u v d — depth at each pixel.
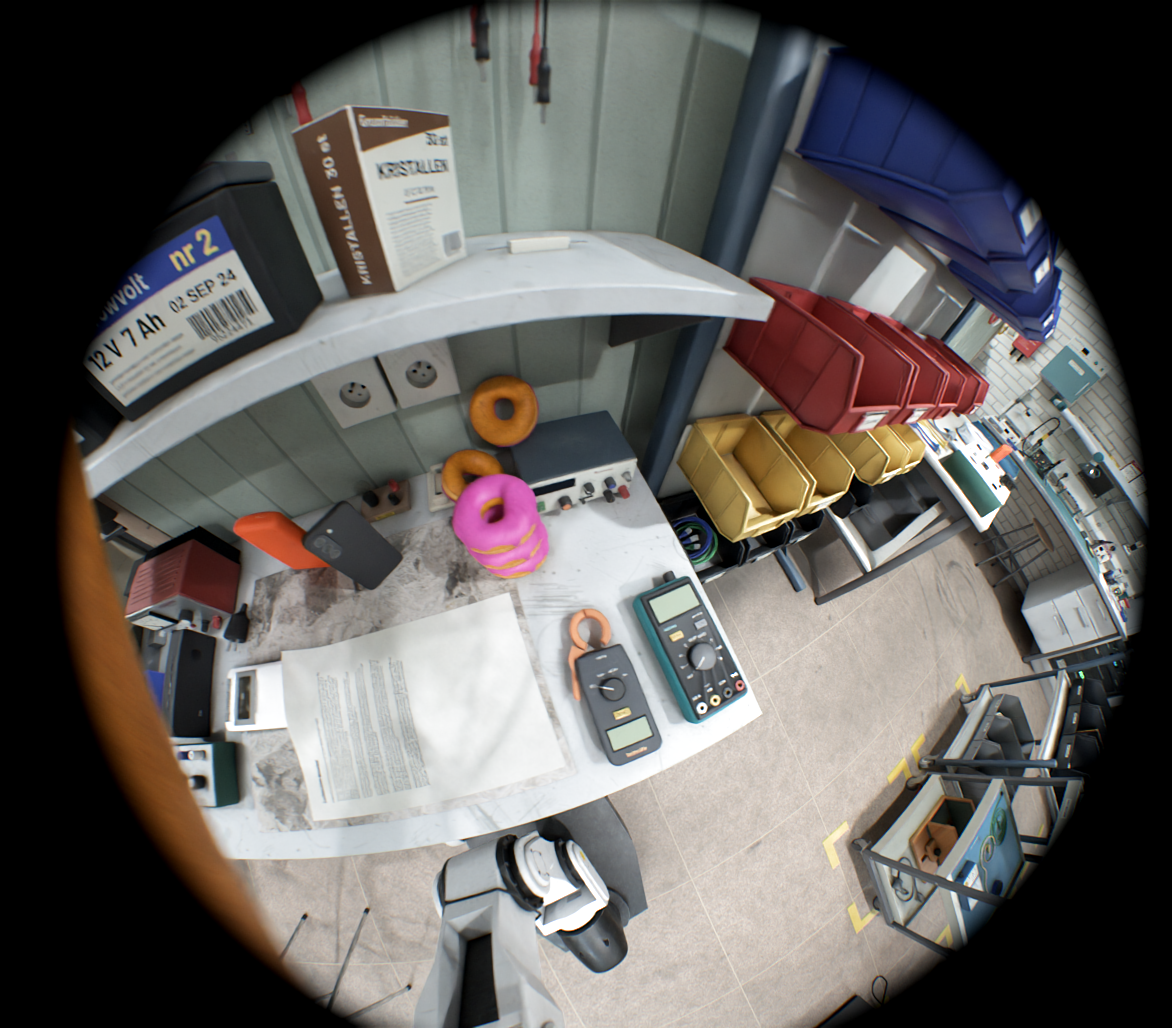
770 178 0.163
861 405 0.307
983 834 0.378
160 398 0.077
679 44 0.093
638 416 0.570
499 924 0.222
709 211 0.261
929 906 0.492
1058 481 0.997
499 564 0.340
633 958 0.537
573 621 0.361
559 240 0.180
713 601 1.256
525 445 0.420
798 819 0.808
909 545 1.547
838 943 0.496
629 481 0.445
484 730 0.305
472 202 0.195
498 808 0.263
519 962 0.185
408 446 0.425
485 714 0.315
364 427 0.359
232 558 0.332
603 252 0.189
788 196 0.189
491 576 0.402
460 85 0.100
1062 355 0.702
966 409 0.404
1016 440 1.101
